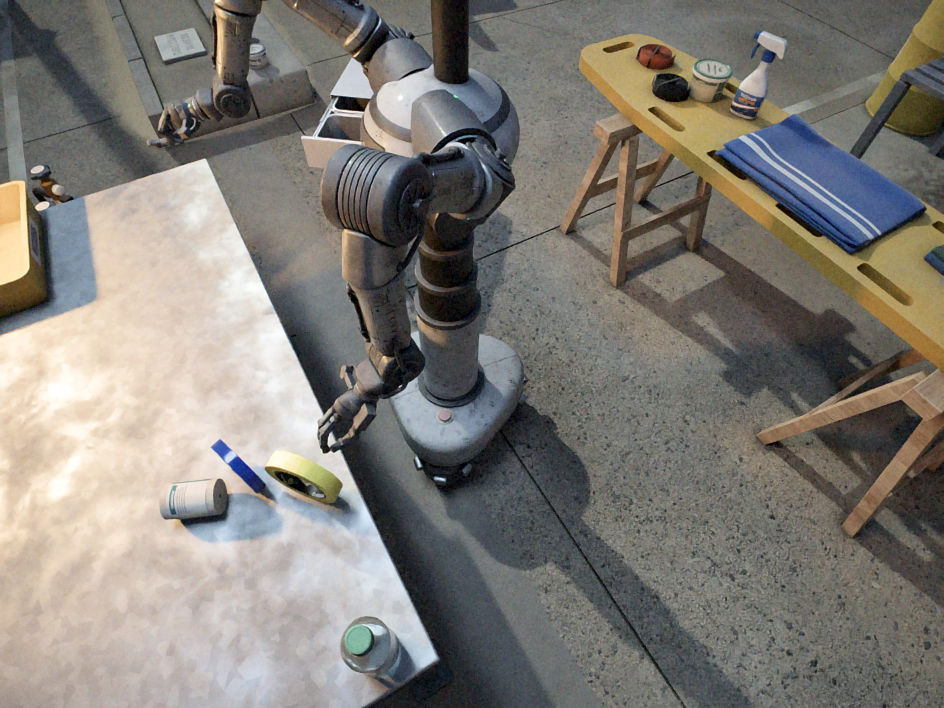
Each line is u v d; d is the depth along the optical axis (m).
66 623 0.692
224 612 0.704
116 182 2.350
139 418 0.867
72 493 0.793
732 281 2.050
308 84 2.642
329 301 1.968
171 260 1.071
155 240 1.103
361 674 0.666
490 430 1.422
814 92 2.859
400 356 0.625
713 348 1.867
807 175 1.379
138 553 0.745
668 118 1.567
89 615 0.698
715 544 1.482
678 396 1.754
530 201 2.301
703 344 1.877
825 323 1.938
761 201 1.342
